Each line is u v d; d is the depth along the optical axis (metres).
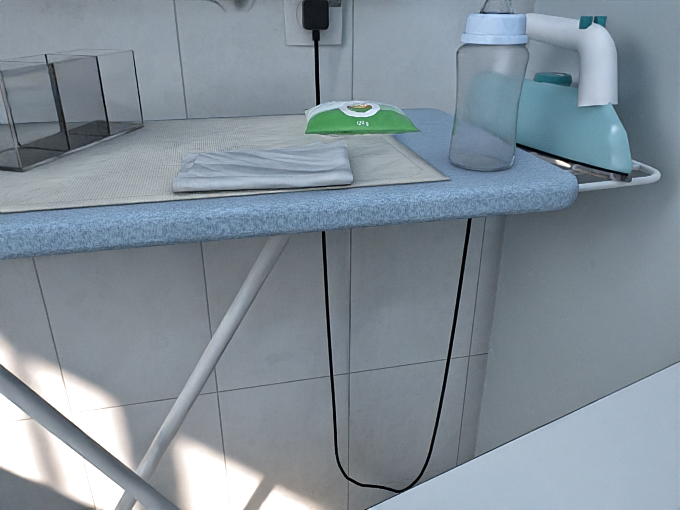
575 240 0.798
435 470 1.254
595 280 0.764
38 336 0.914
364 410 1.135
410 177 0.495
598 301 0.762
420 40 0.859
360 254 0.987
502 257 1.009
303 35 0.809
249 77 0.825
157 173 0.506
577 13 0.748
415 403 1.159
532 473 0.249
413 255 1.013
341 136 0.627
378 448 1.187
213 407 1.049
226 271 0.942
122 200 0.440
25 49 0.746
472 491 0.240
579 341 0.811
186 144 0.602
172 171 0.512
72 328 0.921
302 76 0.841
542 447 0.263
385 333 1.069
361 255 0.988
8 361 0.920
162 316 0.949
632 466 0.253
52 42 0.750
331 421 1.128
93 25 0.753
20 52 0.746
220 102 0.830
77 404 0.981
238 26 0.793
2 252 0.405
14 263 0.857
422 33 0.855
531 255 0.914
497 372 1.070
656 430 0.274
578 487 0.242
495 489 0.241
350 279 1.003
